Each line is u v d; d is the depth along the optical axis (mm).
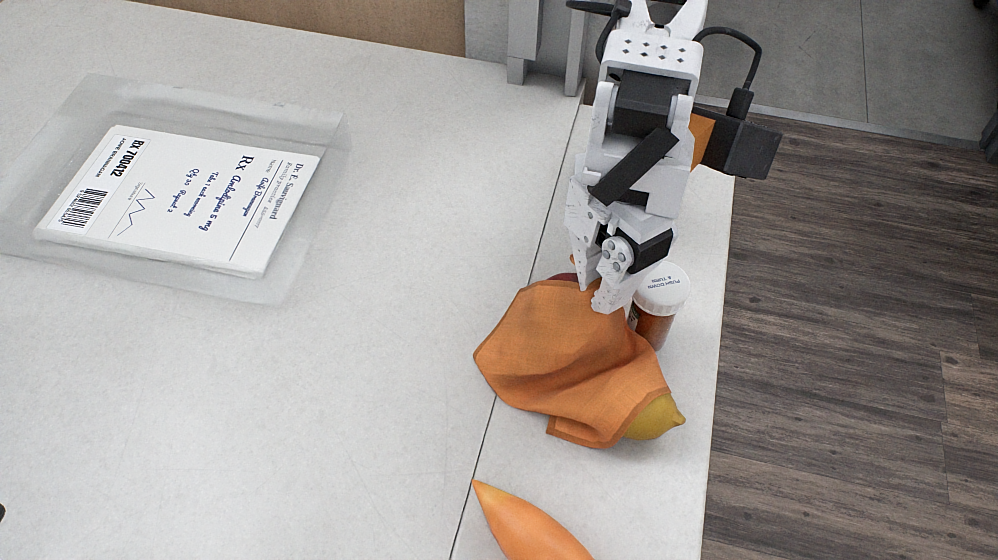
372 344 612
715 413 1595
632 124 411
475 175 726
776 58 2314
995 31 2412
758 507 1476
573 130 767
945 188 1996
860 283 1805
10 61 818
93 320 622
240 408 576
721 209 704
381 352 607
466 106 785
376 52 836
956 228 1913
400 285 647
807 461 1534
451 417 574
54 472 544
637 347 582
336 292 642
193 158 720
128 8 879
